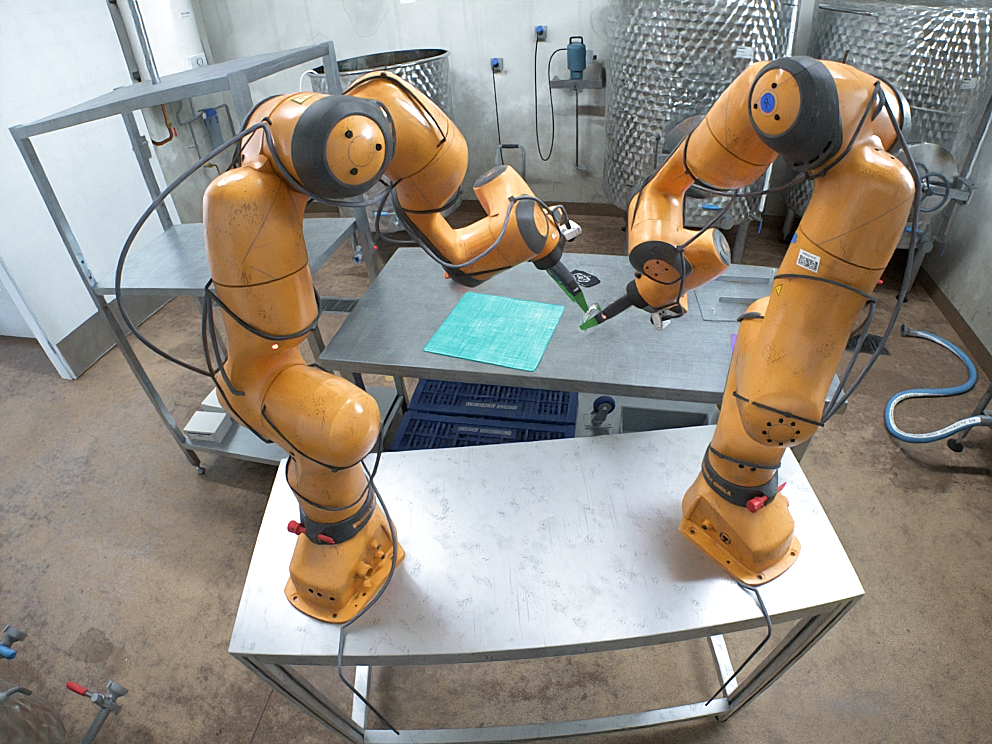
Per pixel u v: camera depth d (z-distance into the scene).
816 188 0.499
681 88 2.204
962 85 1.827
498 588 0.792
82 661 1.401
